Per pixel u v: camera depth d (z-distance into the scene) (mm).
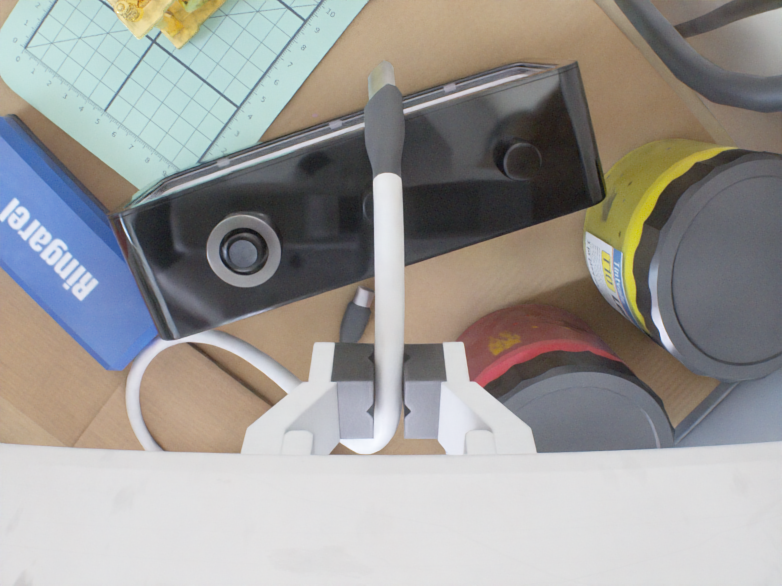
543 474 116
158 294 246
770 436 306
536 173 231
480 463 119
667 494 111
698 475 114
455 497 112
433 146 235
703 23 248
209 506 110
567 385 263
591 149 241
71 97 306
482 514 109
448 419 154
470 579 99
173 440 353
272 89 310
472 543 104
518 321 320
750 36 313
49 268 295
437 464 119
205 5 291
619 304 303
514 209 244
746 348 264
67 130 310
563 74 230
